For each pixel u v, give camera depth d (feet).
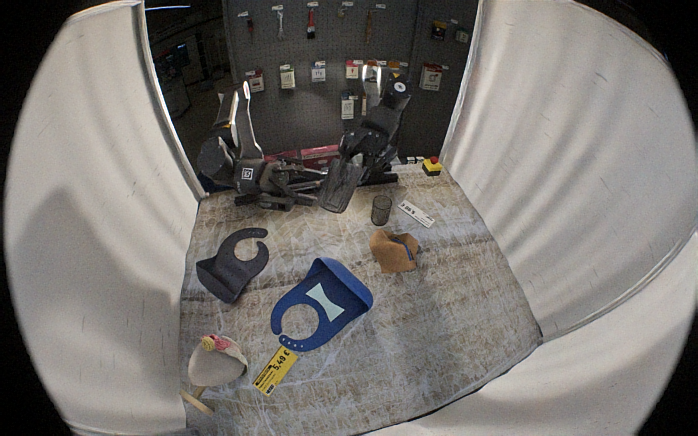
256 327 1.808
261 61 3.828
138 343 0.990
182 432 0.849
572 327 1.248
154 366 1.055
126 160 1.178
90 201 0.746
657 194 0.393
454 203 2.932
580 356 0.721
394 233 2.568
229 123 1.288
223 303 1.913
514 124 1.865
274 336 1.775
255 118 4.904
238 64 3.679
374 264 2.306
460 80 5.129
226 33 2.930
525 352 1.620
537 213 1.816
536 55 1.211
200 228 2.474
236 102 1.553
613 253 0.903
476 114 2.418
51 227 0.323
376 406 1.424
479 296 2.077
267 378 1.515
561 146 1.351
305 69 4.274
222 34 15.715
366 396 1.483
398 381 1.570
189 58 15.270
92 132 0.679
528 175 1.851
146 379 0.877
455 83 5.201
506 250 2.362
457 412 1.131
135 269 1.230
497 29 1.491
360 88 4.979
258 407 1.328
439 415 1.240
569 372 0.643
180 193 2.215
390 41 4.063
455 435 0.768
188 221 2.366
